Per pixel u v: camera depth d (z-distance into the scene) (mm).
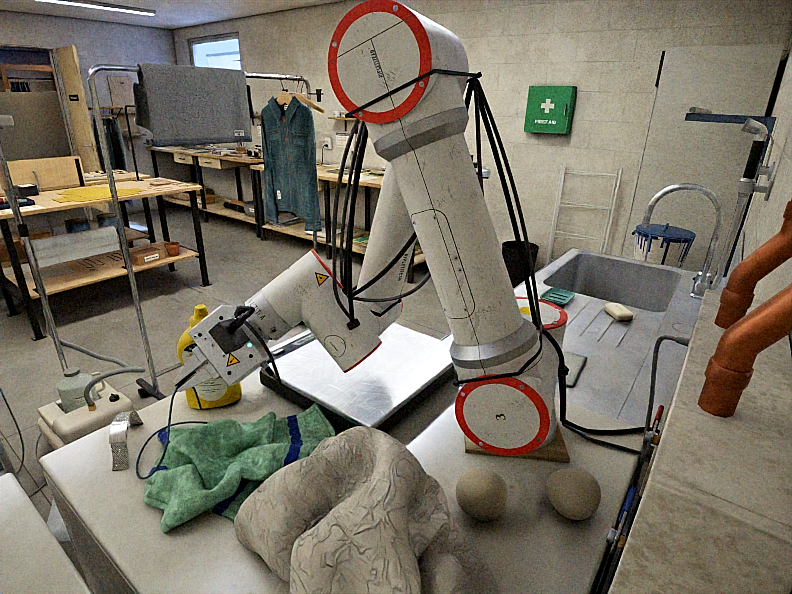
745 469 245
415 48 439
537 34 3419
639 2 2971
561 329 663
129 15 5143
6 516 583
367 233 4952
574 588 516
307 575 424
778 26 2591
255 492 526
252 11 4925
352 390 780
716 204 1444
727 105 2409
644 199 2802
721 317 409
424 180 499
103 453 699
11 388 2474
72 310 3422
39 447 2058
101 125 1792
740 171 2463
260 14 5084
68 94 5254
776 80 2673
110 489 634
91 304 3530
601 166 3435
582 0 3169
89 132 5198
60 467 668
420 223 525
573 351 1193
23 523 575
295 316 695
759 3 2610
